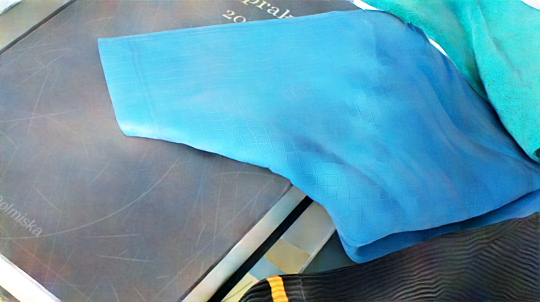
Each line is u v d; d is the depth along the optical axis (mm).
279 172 384
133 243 372
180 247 370
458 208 412
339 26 444
